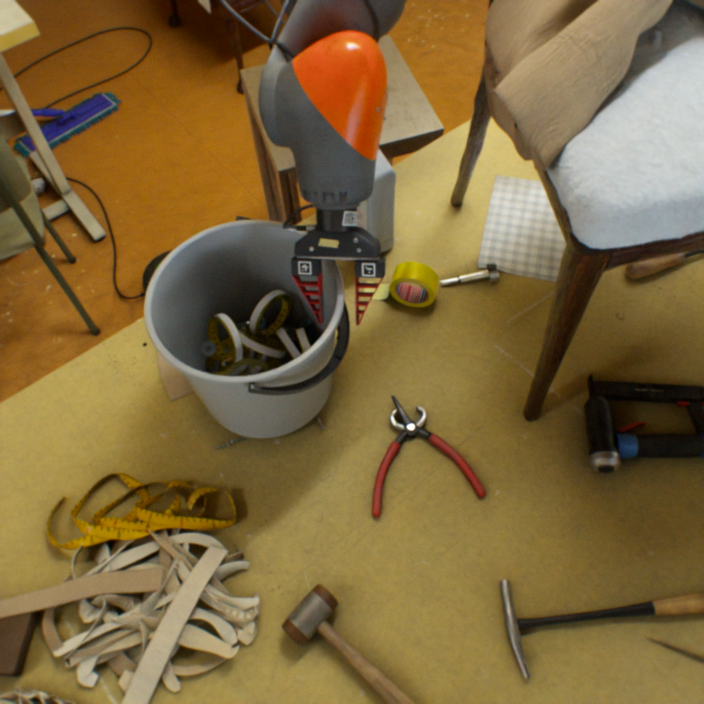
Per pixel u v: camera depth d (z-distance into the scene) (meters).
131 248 2.439
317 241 0.954
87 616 0.986
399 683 0.942
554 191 0.866
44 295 2.345
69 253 2.372
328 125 0.853
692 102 0.802
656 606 0.962
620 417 1.134
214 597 0.990
